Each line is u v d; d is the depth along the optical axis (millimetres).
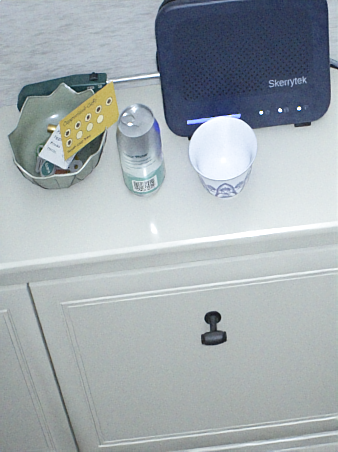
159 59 1271
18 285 1322
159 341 1425
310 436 1626
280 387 1528
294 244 1325
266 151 1329
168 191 1302
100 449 1588
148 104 1376
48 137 1346
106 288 1340
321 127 1346
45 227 1280
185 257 1318
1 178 1322
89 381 1469
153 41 1348
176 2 1239
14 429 1530
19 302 1339
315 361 1494
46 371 1443
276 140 1338
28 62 1344
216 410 1550
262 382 1515
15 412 1501
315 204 1284
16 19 1296
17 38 1316
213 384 1505
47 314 1361
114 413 1528
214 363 1472
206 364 1471
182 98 1301
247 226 1271
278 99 1316
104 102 1312
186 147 1336
